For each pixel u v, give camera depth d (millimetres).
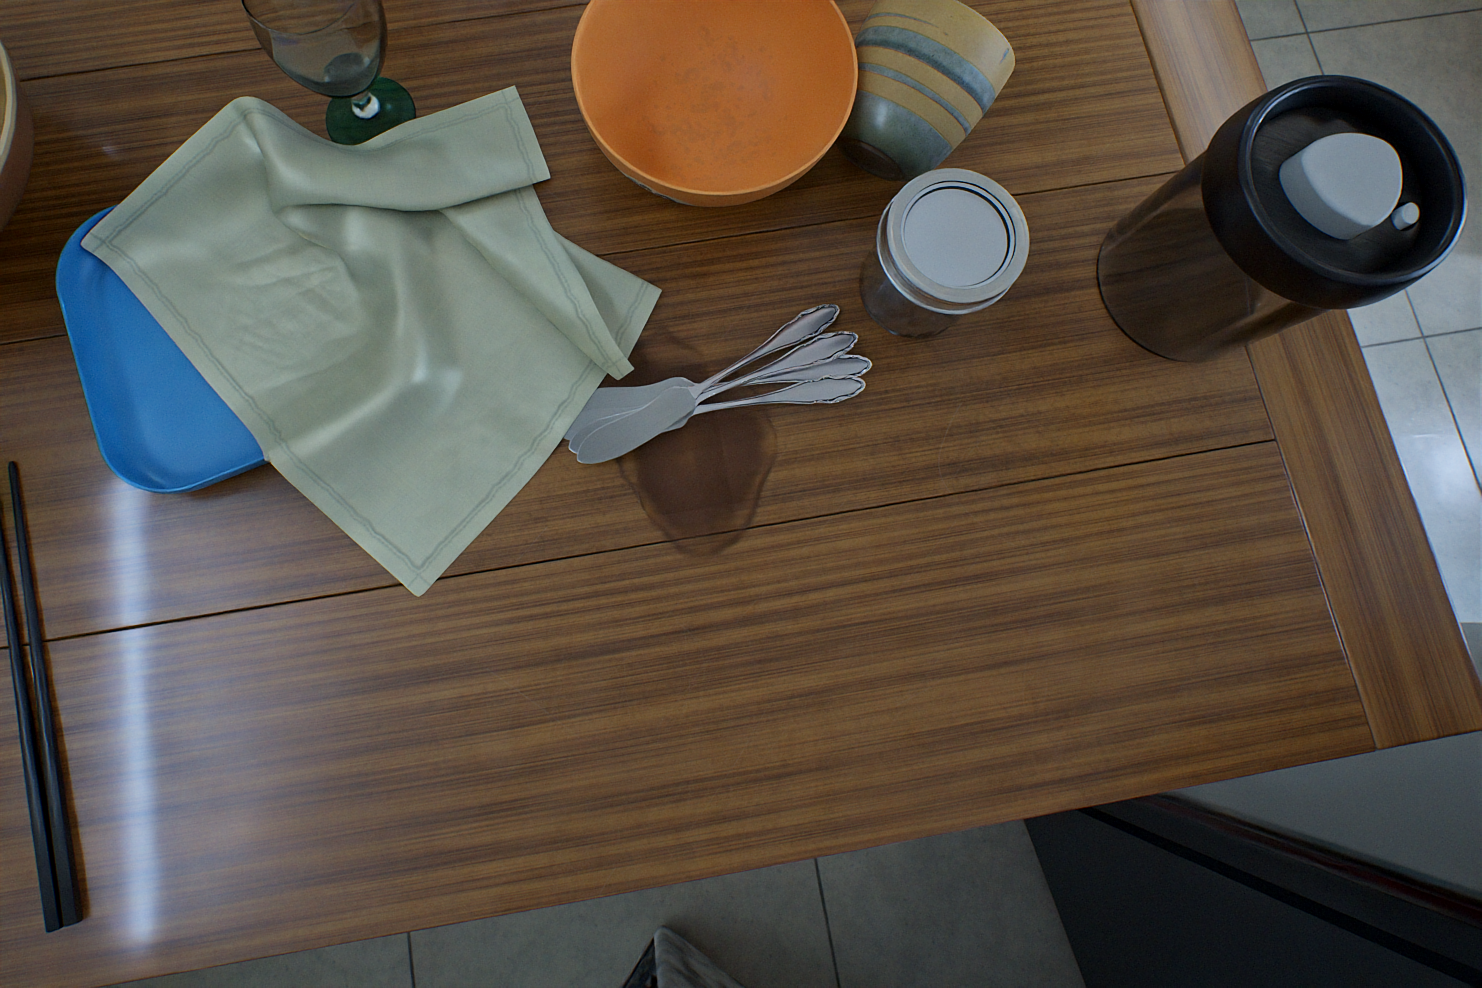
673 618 512
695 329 553
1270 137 443
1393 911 561
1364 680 509
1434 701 506
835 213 572
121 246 551
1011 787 493
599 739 496
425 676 502
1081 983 1136
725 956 1138
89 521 520
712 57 582
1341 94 440
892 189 577
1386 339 1348
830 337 543
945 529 526
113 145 576
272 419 529
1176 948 848
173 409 534
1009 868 1167
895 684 505
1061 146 586
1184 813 771
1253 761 497
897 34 513
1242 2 1485
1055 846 1067
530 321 551
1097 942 1026
